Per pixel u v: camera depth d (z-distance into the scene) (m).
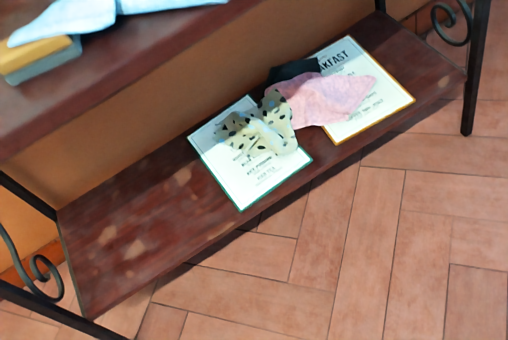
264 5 1.187
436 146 1.309
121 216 1.200
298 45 1.333
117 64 0.616
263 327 1.184
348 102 1.156
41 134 0.630
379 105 1.139
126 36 0.643
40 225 1.344
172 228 1.133
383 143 1.363
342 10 1.322
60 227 1.241
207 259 1.332
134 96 1.191
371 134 1.107
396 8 1.418
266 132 1.159
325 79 1.182
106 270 1.126
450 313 1.076
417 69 1.168
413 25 1.488
